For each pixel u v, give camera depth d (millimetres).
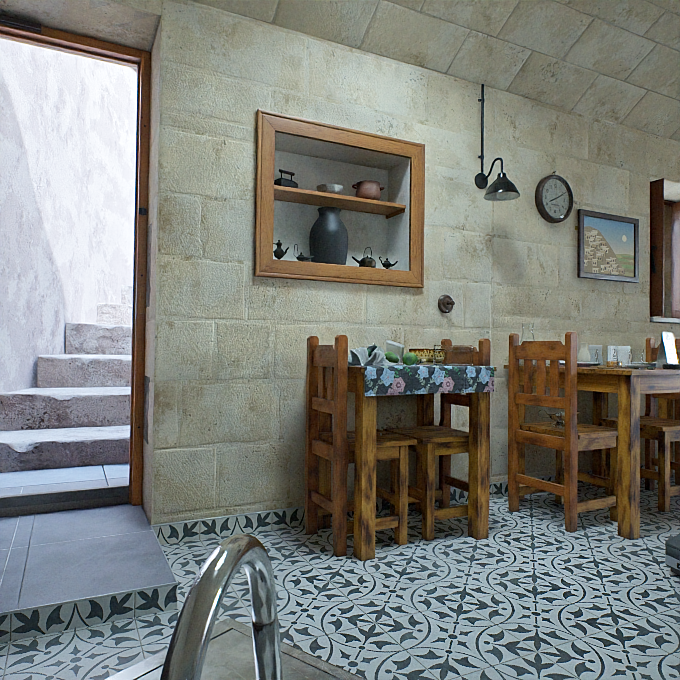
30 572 1811
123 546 2056
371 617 1712
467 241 3072
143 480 2580
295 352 2606
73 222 4191
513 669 1442
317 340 2489
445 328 2999
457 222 3043
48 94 3763
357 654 1503
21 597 1631
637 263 3674
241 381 2489
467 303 3067
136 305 2599
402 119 2892
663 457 2886
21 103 3374
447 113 3022
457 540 2415
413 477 2892
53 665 1434
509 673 1423
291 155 2844
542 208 3277
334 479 2215
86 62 4418
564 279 3406
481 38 2889
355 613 1736
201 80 2424
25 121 3427
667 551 2071
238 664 974
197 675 347
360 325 2765
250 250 2515
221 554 415
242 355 2491
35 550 2005
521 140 3262
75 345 4111
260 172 2519
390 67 2861
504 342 3183
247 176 2512
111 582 1742
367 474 2175
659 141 3837
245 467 2491
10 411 3199
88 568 1849
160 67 2348
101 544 2074
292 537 2426
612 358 2945
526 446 3250
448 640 1582
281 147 2769
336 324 2705
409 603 1809
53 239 3872
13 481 2664
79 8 2316
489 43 2924
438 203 2986
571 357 2546
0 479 2701
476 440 2434
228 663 977
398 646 1546
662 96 3537
